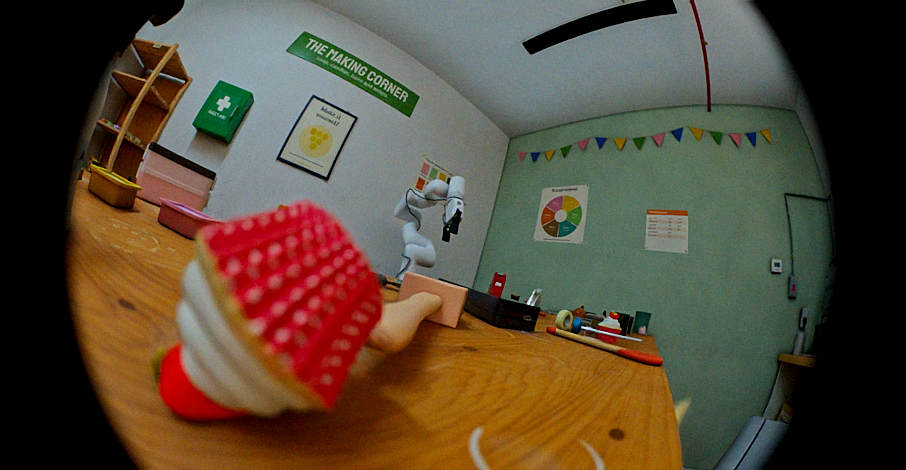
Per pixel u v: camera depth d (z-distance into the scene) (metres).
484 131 2.299
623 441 0.066
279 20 0.886
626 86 1.228
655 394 0.124
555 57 1.295
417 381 0.114
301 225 0.055
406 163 1.765
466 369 0.152
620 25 0.771
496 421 0.088
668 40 0.637
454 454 0.060
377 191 1.634
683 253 0.971
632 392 0.134
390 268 1.742
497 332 0.329
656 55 0.812
